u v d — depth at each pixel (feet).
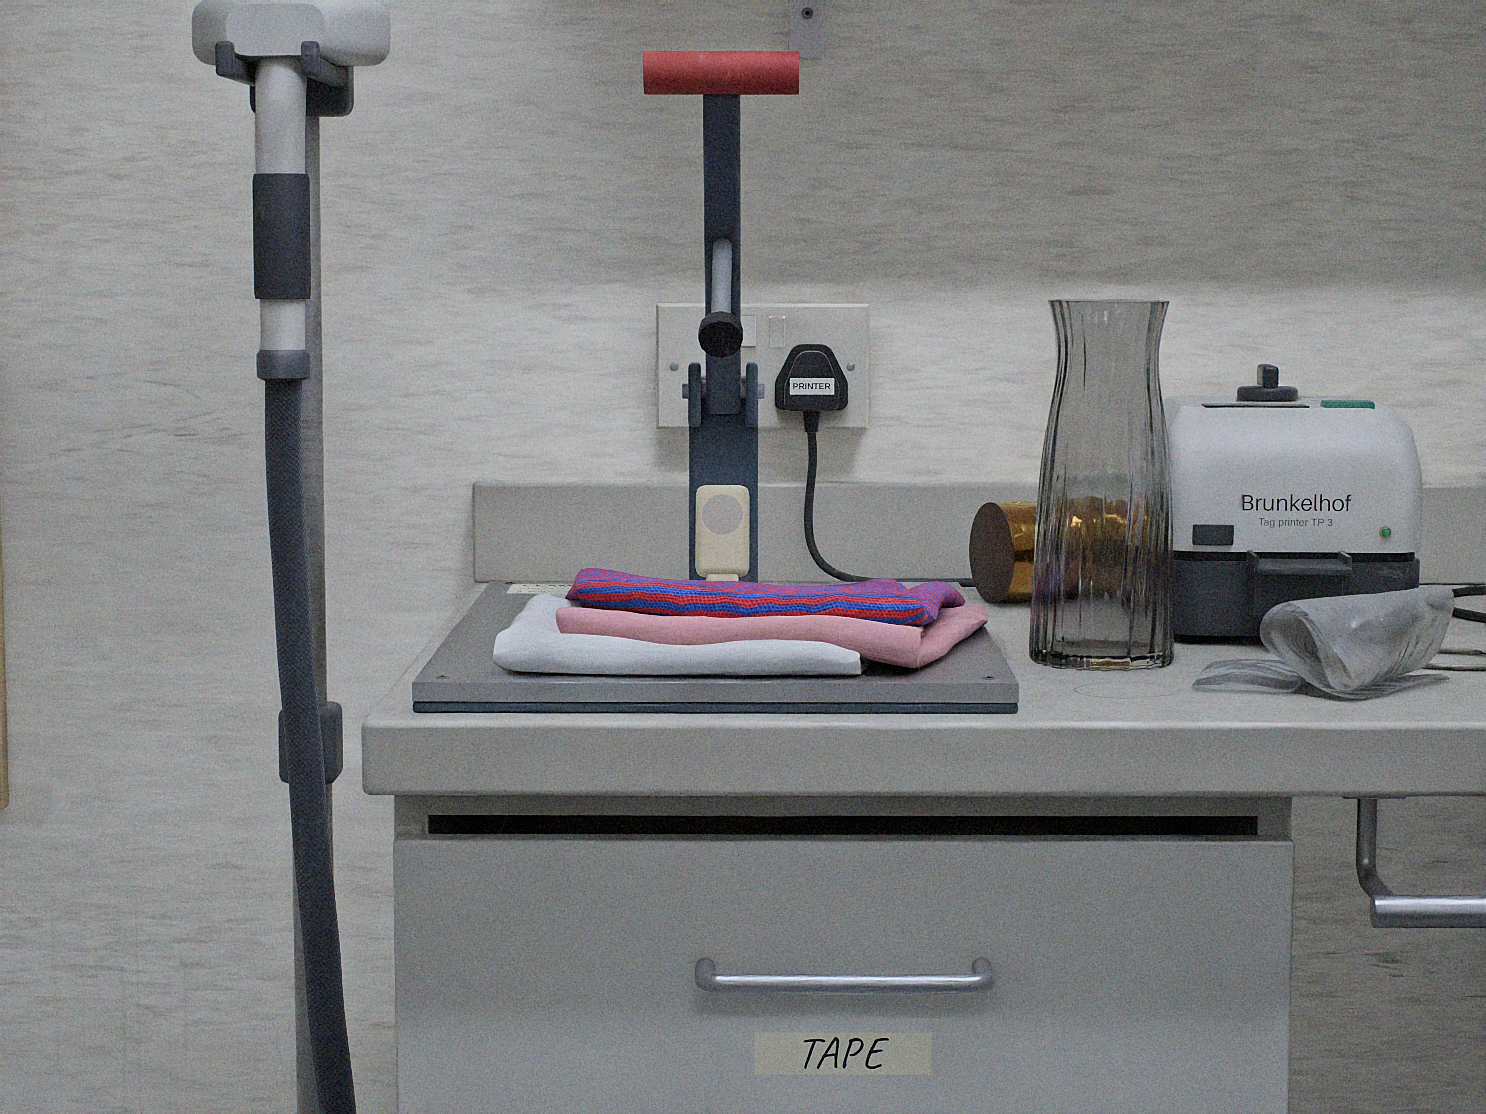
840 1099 4.875
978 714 4.797
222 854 6.767
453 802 4.889
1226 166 6.585
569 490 6.599
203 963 6.795
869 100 6.572
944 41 6.557
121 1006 6.808
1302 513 5.568
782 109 6.575
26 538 6.687
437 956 4.851
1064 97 6.569
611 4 6.550
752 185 6.594
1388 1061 6.812
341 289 6.622
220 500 6.676
